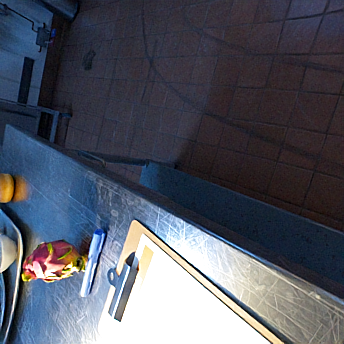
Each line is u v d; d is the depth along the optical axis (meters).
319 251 0.787
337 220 0.975
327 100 1.017
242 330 0.267
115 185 0.435
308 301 0.231
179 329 0.322
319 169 1.025
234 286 0.281
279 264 0.259
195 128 1.451
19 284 0.707
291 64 1.118
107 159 1.131
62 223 0.555
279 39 1.159
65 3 2.389
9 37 2.380
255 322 0.260
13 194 0.781
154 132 1.674
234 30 1.317
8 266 0.702
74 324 0.502
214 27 1.402
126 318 0.391
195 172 1.434
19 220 0.734
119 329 0.401
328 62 1.020
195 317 0.307
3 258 0.672
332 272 0.760
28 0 2.416
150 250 0.364
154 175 1.289
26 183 0.711
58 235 0.564
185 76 1.521
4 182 0.751
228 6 1.348
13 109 2.426
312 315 0.229
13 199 0.779
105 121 2.062
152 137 1.684
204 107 1.418
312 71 1.059
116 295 0.395
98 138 2.115
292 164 1.096
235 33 1.312
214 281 0.298
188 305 0.315
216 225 0.334
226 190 1.012
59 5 2.370
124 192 0.418
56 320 0.553
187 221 0.329
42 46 2.551
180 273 0.326
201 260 0.311
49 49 2.635
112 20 2.079
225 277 0.288
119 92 1.954
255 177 1.200
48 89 2.746
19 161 0.760
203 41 1.446
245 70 1.264
